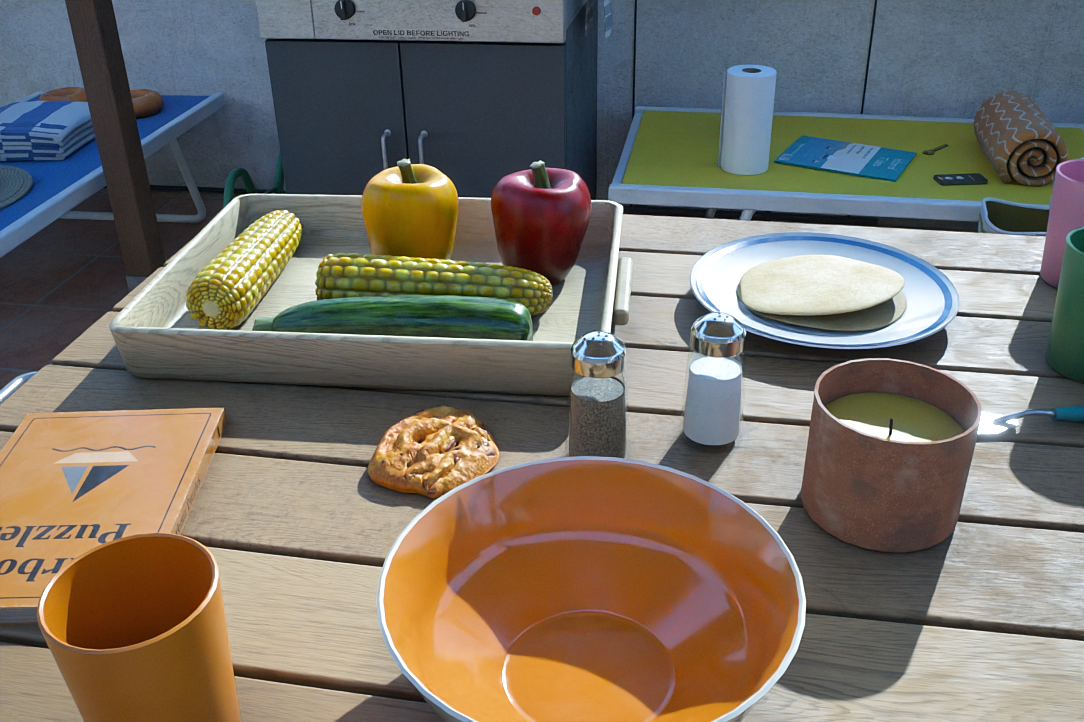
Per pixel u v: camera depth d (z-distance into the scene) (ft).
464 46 7.004
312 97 7.386
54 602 1.376
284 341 2.336
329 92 7.344
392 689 1.613
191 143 10.279
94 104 7.308
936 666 1.621
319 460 2.169
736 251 2.906
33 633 1.725
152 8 9.649
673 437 2.200
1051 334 2.403
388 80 7.221
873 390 2.015
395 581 1.545
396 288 2.575
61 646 1.273
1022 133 7.190
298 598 1.791
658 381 2.402
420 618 1.582
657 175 7.615
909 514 1.806
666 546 1.744
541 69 6.986
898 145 8.183
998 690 1.574
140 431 2.191
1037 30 8.346
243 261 2.645
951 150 8.058
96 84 7.227
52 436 2.180
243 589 1.813
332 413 2.311
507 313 2.385
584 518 1.784
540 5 6.728
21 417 2.322
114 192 7.638
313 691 1.607
